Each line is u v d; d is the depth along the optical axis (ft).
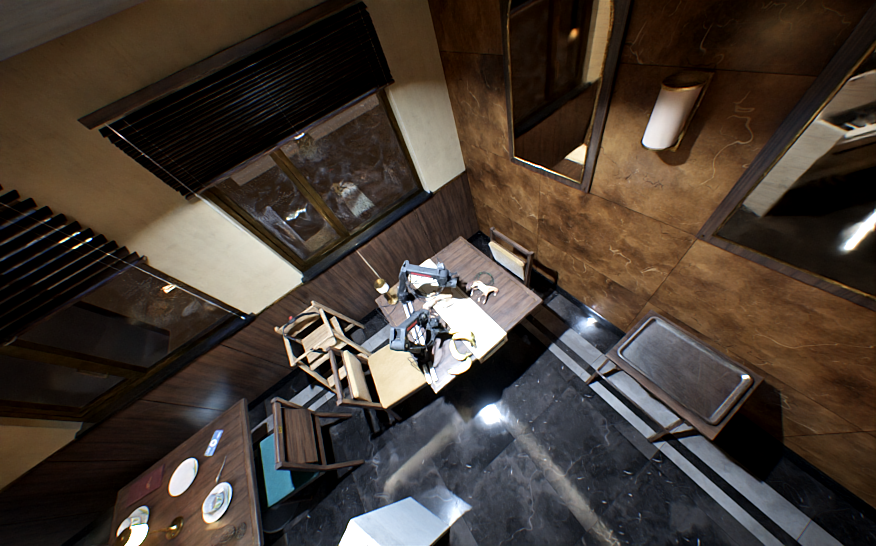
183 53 3.676
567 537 5.028
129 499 5.210
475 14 4.316
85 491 6.710
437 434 6.643
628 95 3.293
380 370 6.389
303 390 8.389
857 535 4.205
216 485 4.953
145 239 4.587
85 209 3.986
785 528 4.427
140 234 4.512
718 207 3.210
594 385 6.355
